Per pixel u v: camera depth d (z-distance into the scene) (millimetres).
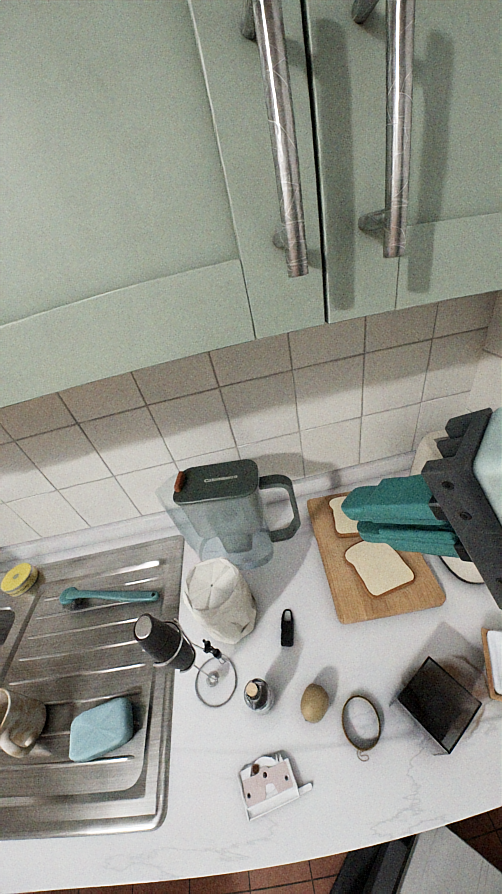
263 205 155
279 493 722
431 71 128
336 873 669
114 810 327
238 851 284
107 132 130
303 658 448
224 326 194
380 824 282
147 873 277
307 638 471
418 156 153
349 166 148
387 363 558
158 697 435
